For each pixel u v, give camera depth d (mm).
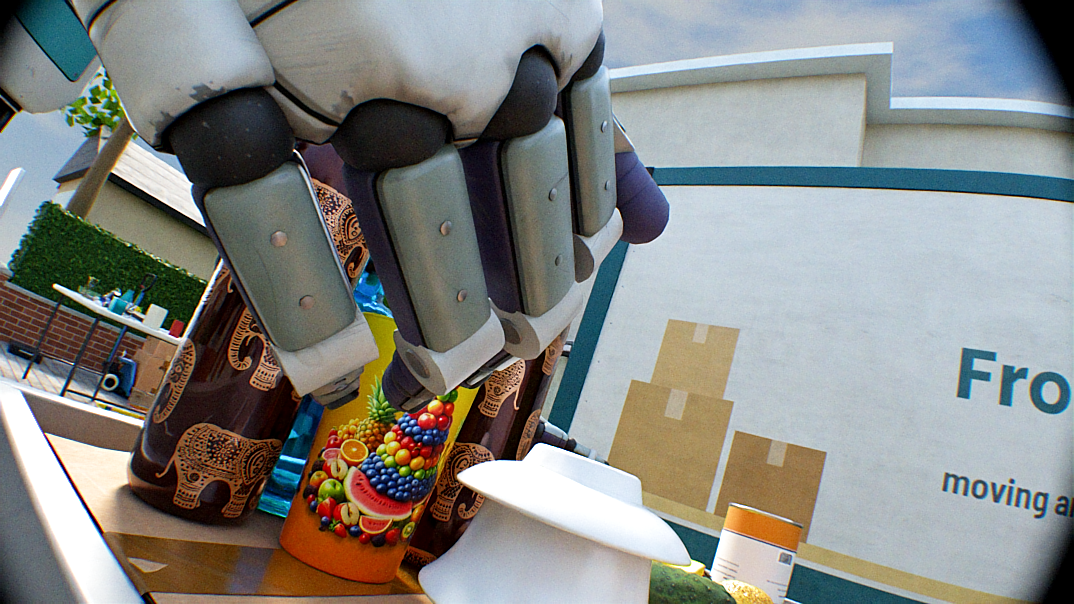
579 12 78
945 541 1520
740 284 2250
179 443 229
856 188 2143
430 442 261
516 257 91
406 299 81
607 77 96
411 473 255
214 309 247
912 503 1617
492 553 183
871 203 2084
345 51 57
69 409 301
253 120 56
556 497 176
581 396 2425
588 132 95
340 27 56
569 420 2393
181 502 226
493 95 69
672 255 2479
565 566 174
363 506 244
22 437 200
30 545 140
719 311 2250
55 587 121
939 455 1628
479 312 89
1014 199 1779
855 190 2142
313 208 66
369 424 250
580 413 2392
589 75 91
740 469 1955
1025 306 1639
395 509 251
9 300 4279
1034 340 1586
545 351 340
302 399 275
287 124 61
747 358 2109
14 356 3919
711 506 1954
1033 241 1692
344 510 242
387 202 69
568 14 76
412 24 59
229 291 248
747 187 2418
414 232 72
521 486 181
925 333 1796
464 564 186
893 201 2038
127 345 5246
